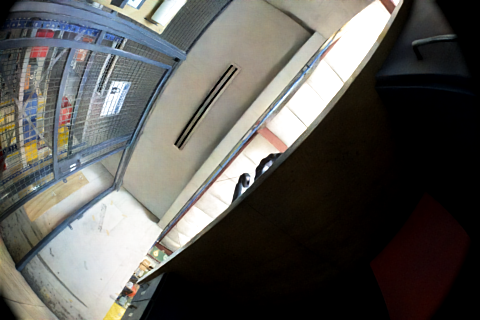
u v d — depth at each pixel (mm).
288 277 454
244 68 1554
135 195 2494
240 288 524
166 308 420
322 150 295
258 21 1324
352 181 301
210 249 454
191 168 2083
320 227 358
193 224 5994
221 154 1789
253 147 4506
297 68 1330
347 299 348
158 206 2457
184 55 1530
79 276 977
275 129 4200
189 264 512
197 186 1994
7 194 266
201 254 473
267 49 1432
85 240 1376
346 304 332
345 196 317
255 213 375
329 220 347
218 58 1559
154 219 2490
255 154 4546
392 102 191
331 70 3322
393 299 115
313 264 413
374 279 311
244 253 435
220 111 1765
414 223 177
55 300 479
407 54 110
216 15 1319
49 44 251
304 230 370
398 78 140
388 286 158
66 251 1053
